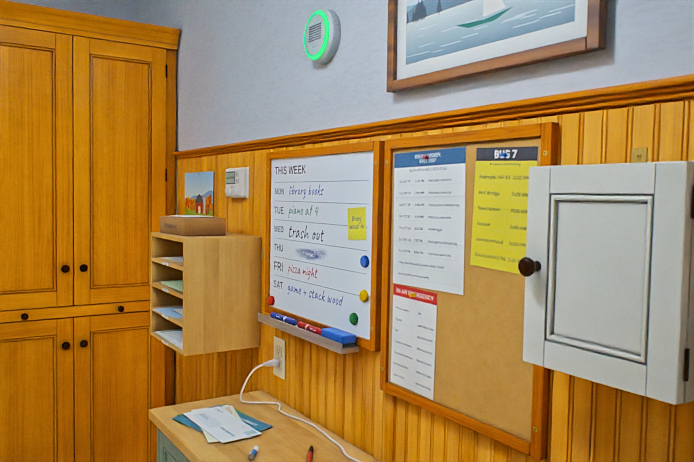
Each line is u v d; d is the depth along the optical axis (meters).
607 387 0.956
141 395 2.573
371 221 1.439
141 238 2.540
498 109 1.112
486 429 1.139
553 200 0.920
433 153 1.258
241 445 1.486
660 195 0.785
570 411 1.011
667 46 0.884
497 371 1.125
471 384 1.179
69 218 2.382
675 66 0.875
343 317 1.542
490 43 1.138
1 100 2.244
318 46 1.603
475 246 1.164
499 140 1.114
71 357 2.412
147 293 2.559
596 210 0.868
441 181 1.240
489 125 1.149
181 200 2.554
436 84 1.285
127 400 2.543
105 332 2.483
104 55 2.421
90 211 2.425
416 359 1.311
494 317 1.129
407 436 1.361
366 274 1.458
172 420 1.641
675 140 0.864
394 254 1.368
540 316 0.942
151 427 2.597
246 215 2.034
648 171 0.798
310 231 1.670
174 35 2.548
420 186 1.293
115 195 2.476
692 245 0.773
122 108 2.473
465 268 1.189
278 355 1.844
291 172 1.753
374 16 1.460
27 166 2.301
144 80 2.513
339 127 1.536
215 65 2.267
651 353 0.797
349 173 1.512
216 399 1.815
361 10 1.503
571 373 0.898
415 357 1.313
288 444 1.497
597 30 0.943
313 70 1.693
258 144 1.928
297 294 1.733
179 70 2.590
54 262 2.362
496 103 1.114
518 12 1.083
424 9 1.286
